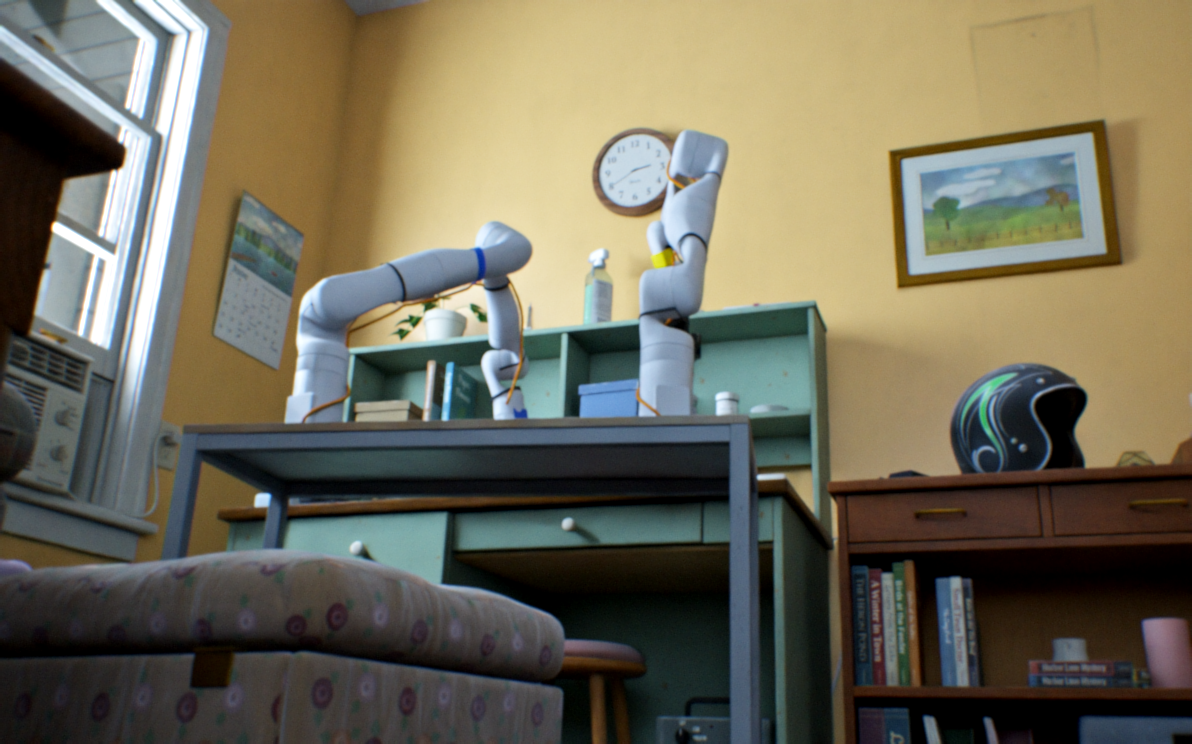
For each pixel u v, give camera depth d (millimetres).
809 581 2261
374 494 2053
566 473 1964
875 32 2998
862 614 2149
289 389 3156
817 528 2331
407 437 1728
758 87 3065
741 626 1548
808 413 2502
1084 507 2040
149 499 2598
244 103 3064
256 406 3007
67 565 2354
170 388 2695
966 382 2602
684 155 2169
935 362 2643
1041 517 2061
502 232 2258
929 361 2649
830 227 2852
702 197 2049
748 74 3090
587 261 3065
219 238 2916
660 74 3191
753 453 1805
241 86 3058
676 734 2097
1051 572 2294
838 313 2767
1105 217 2601
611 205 3055
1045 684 1987
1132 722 1922
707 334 2760
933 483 2126
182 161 2789
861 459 2626
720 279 2908
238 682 786
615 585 2533
